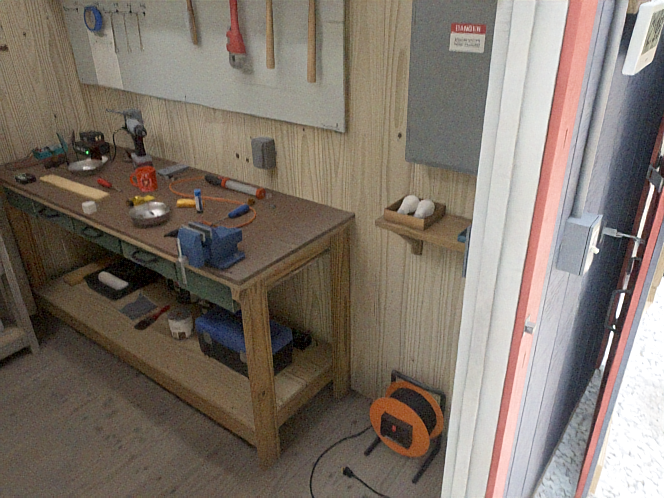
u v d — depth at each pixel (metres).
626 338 1.545
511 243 0.949
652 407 2.376
